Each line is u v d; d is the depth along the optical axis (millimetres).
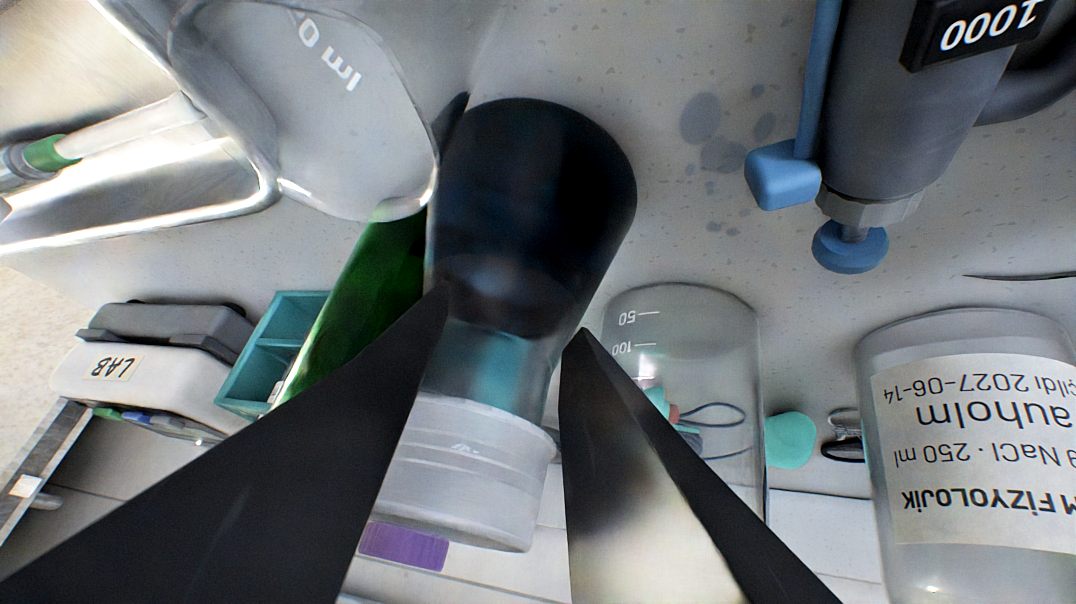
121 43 147
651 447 79
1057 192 128
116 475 717
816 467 345
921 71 81
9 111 185
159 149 187
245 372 250
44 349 639
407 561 181
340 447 52
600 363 98
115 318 310
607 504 87
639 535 77
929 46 77
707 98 126
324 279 252
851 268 134
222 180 177
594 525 89
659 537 73
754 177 115
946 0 72
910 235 150
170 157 188
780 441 259
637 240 178
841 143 103
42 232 227
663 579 71
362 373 64
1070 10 95
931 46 77
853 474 342
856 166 104
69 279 325
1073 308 163
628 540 80
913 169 100
